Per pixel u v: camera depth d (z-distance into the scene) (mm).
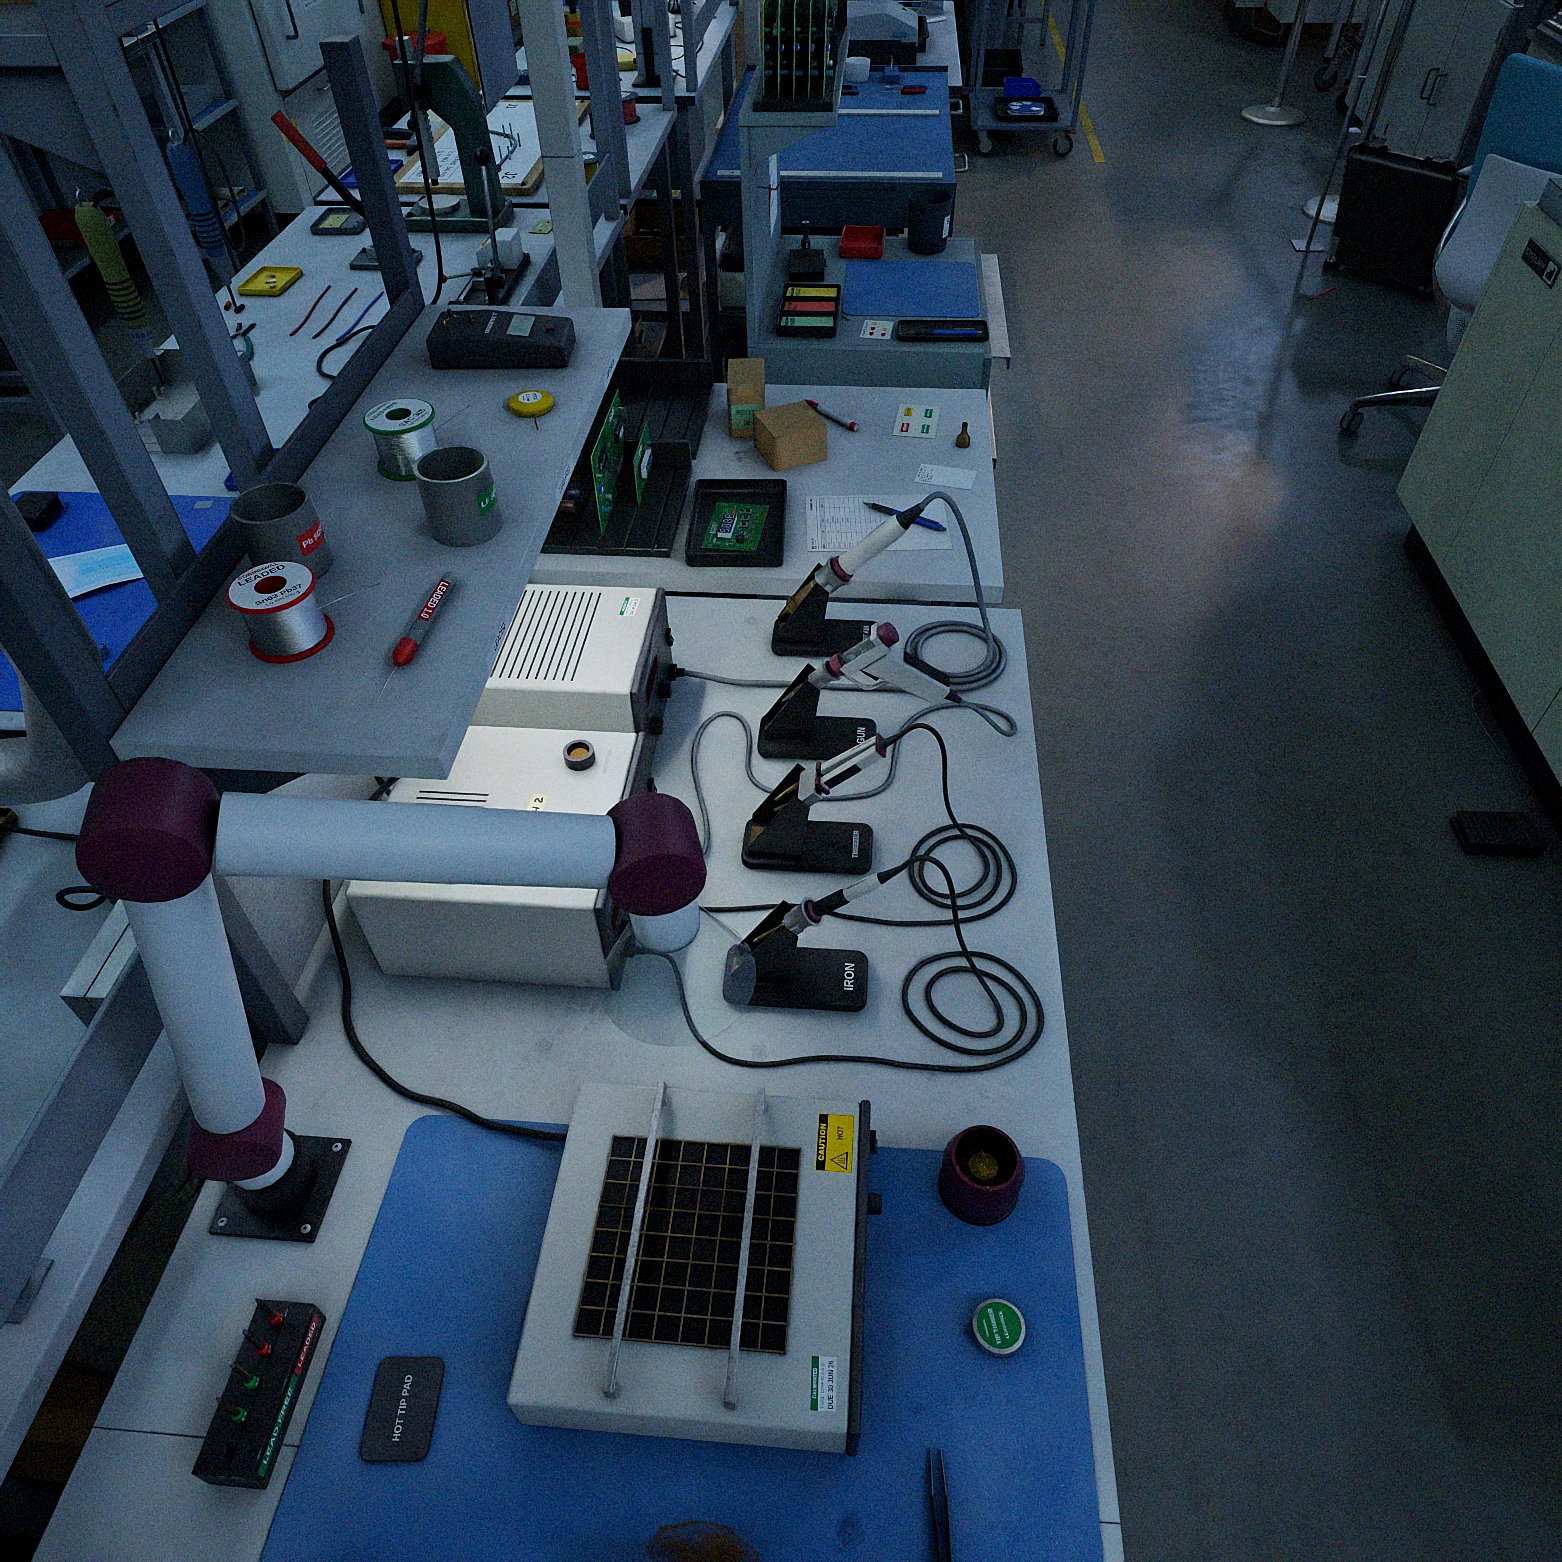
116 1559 768
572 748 1117
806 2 1826
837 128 2747
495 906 996
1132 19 7419
